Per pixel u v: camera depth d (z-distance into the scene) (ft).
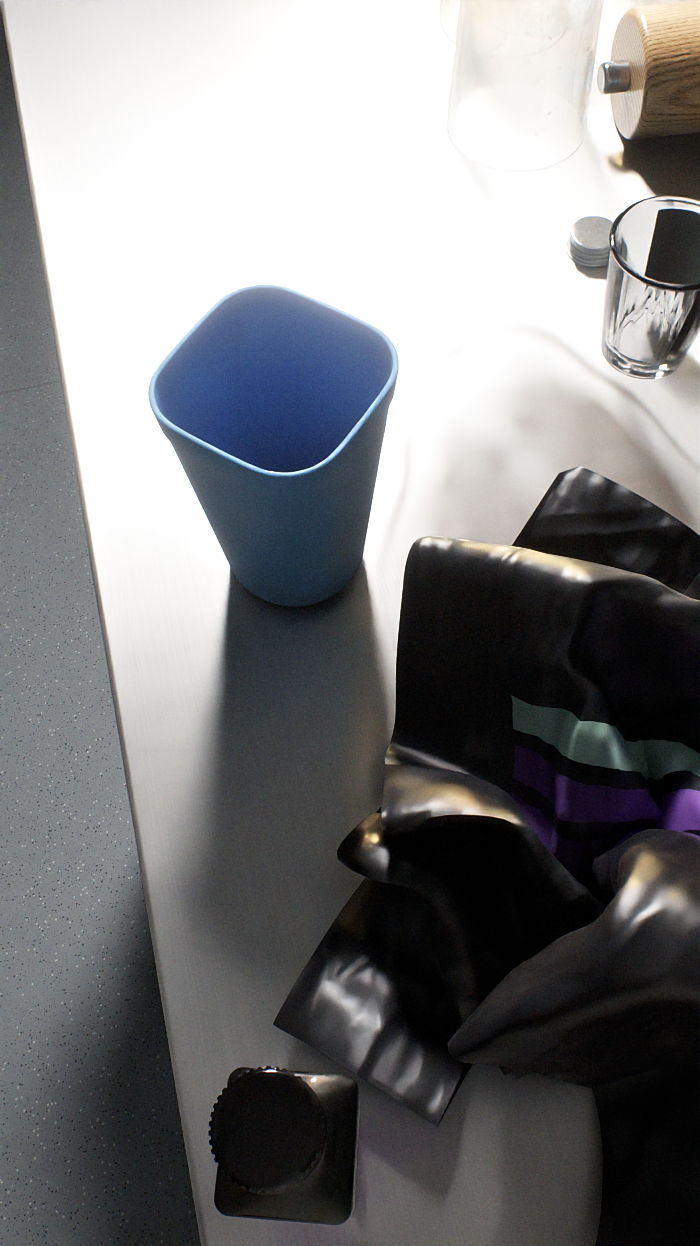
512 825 0.983
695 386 1.442
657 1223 0.935
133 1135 3.720
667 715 1.154
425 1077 1.012
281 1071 0.576
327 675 1.256
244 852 1.160
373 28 1.823
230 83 1.766
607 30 1.803
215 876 1.149
